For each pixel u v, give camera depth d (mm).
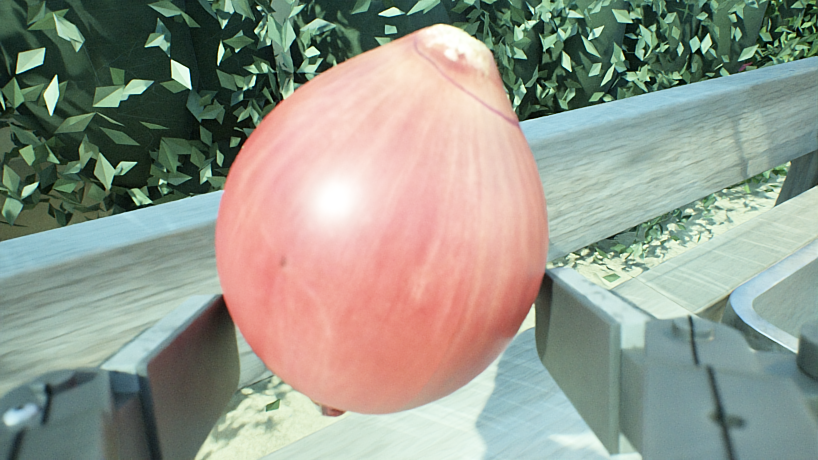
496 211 76
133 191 810
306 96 84
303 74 1088
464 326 76
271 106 921
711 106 357
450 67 79
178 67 728
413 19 1008
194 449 79
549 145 281
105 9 733
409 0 1004
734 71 1613
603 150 310
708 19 1500
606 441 75
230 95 1016
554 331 96
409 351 76
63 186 723
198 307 91
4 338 172
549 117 303
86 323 185
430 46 80
